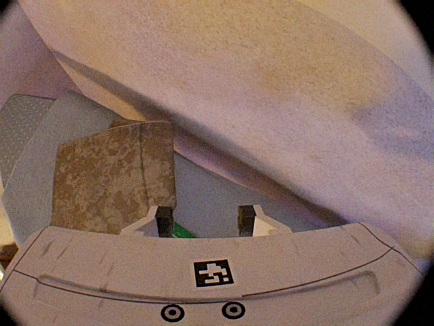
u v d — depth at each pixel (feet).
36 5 0.950
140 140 1.173
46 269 0.236
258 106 0.762
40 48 1.627
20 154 1.244
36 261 0.244
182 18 0.578
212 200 1.093
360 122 0.498
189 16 0.556
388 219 0.743
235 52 0.595
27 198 1.134
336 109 0.529
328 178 0.850
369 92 0.403
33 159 1.221
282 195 1.381
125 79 1.288
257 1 0.397
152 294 0.229
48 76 1.939
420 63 0.236
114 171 1.134
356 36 0.316
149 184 1.085
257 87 0.676
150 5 0.584
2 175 1.199
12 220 1.067
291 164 0.966
